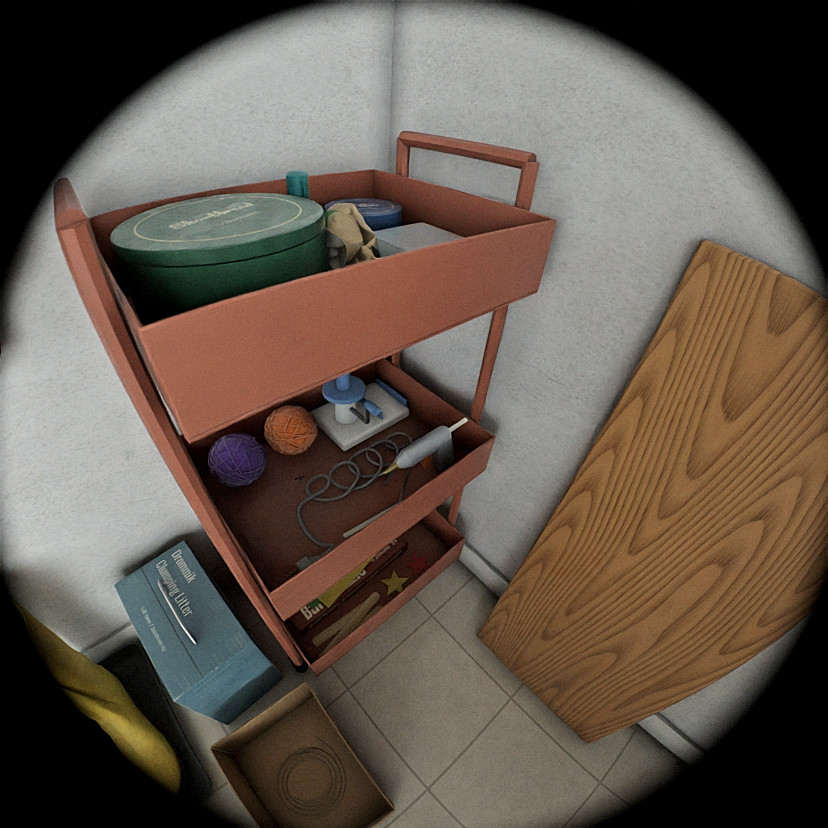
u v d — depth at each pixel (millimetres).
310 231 309
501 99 384
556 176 385
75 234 158
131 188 355
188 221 308
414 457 537
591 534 491
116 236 281
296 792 569
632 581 466
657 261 351
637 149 316
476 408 588
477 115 414
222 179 414
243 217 317
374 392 729
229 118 379
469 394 649
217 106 363
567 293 440
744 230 282
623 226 360
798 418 283
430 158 492
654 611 455
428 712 686
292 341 238
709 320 314
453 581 886
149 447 538
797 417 284
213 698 545
